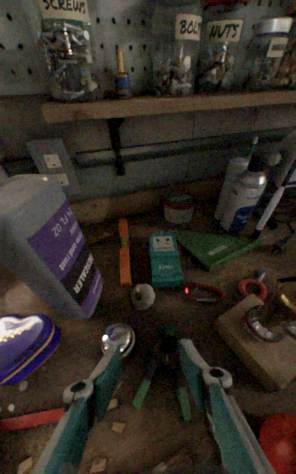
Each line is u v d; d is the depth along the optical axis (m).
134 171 0.457
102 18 0.258
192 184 0.523
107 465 0.187
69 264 0.186
